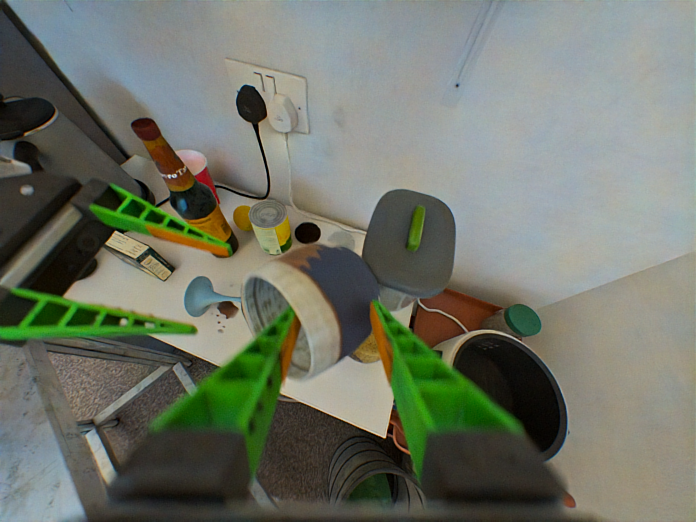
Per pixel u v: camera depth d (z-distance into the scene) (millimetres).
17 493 352
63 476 365
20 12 416
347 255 160
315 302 127
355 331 144
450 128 331
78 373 1094
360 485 712
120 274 461
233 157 539
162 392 1083
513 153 329
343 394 385
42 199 141
